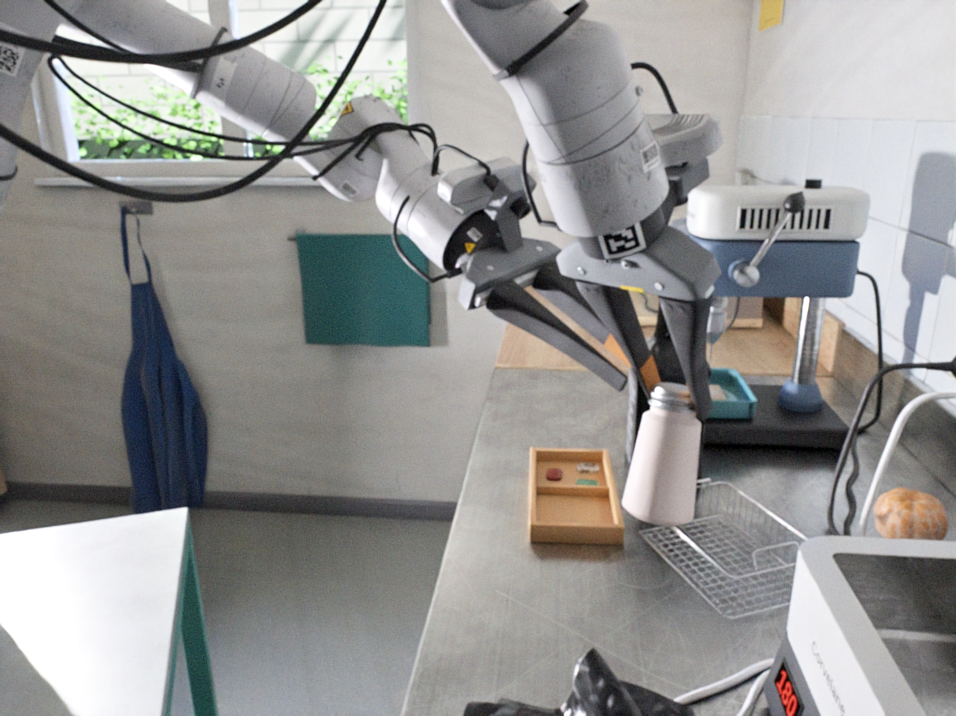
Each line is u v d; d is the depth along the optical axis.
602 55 0.401
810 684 0.504
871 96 1.195
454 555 0.773
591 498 0.871
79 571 0.914
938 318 0.959
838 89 1.339
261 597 2.165
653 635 0.653
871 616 0.548
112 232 2.376
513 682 0.601
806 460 0.973
